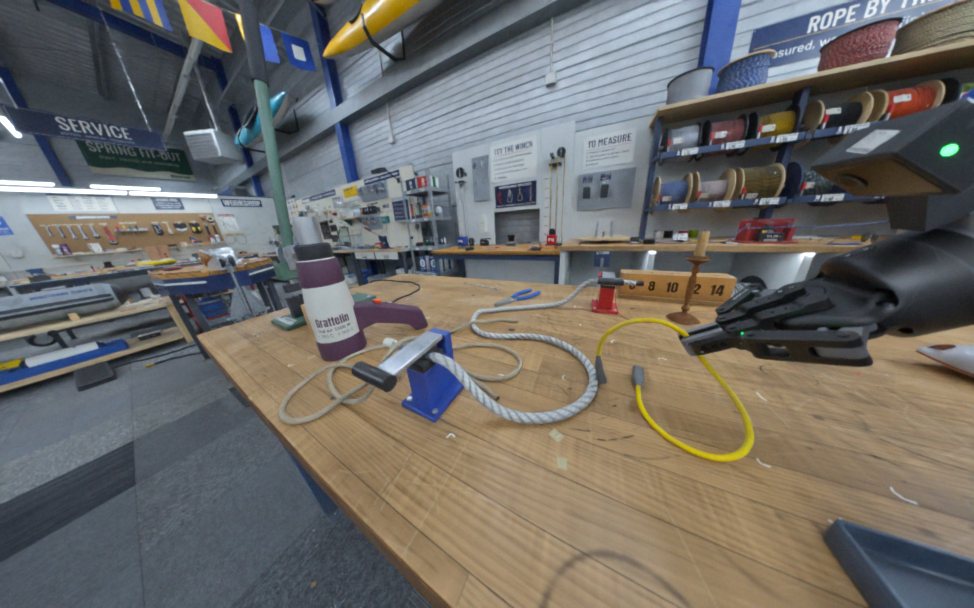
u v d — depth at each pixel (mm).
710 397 251
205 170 7909
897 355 283
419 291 794
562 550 141
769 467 174
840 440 187
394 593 620
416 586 145
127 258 3910
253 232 5549
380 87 2897
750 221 1303
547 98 2166
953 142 102
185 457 1066
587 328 441
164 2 3771
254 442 1144
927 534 123
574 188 2160
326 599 612
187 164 7468
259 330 541
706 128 1446
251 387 326
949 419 190
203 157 4945
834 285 167
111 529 775
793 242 1184
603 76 1904
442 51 2354
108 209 3685
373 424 251
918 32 945
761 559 126
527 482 183
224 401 1461
